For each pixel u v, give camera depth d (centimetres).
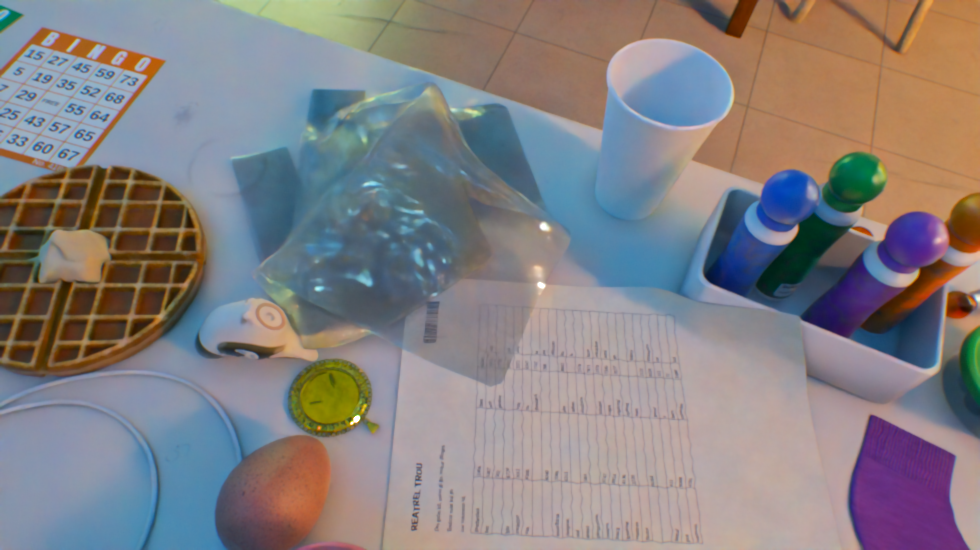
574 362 51.7
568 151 62.5
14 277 50.5
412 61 172.5
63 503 44.0
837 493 48.1
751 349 52.0
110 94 61.8
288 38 67.3
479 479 46.7
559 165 61.6
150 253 51.9
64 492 44.3
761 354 51.9
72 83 62.1
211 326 46.3
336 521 44.7
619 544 45.2
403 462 46.9
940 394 52.7
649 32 184.9
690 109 54.4
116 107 61.1
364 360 50.6
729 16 190.9
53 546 42.7
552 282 55.2
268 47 66.4
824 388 52.2
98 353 47.5
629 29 185.0
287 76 64.6
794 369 51.4
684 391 51.2
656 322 53.8
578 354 52.1
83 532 43.2
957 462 50.0
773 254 46.3
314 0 181.4
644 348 52.7
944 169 167.2
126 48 64.9
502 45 178.0
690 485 47.6
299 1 180.7
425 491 46.0
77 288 50.0
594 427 49.2
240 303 46.8
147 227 53.6
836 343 48.0
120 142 59.2
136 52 64.7
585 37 182.0
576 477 47.3
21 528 43.1
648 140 49.1
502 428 48.6
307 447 42.5
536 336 52.6
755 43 185.9
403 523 44.8
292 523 39.9
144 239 53.0
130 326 48.7
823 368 50.8
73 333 48.6
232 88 63.3
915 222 41.6
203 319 51.3
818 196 42.7
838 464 49.2
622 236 58.1
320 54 66.5
